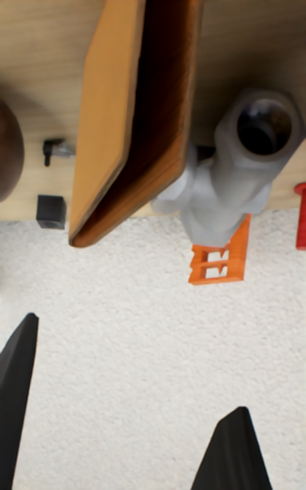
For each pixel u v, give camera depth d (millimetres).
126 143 232
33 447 595
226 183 360
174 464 545
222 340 538
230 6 289
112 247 581
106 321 577
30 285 608
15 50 335
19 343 161
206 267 492
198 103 364
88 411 577
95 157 279
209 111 371
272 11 290
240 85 344
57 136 418
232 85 345
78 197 310
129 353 567
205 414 538
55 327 596
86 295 586
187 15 246
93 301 583
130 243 574
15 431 146
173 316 555
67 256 596
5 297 617
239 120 327
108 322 577
